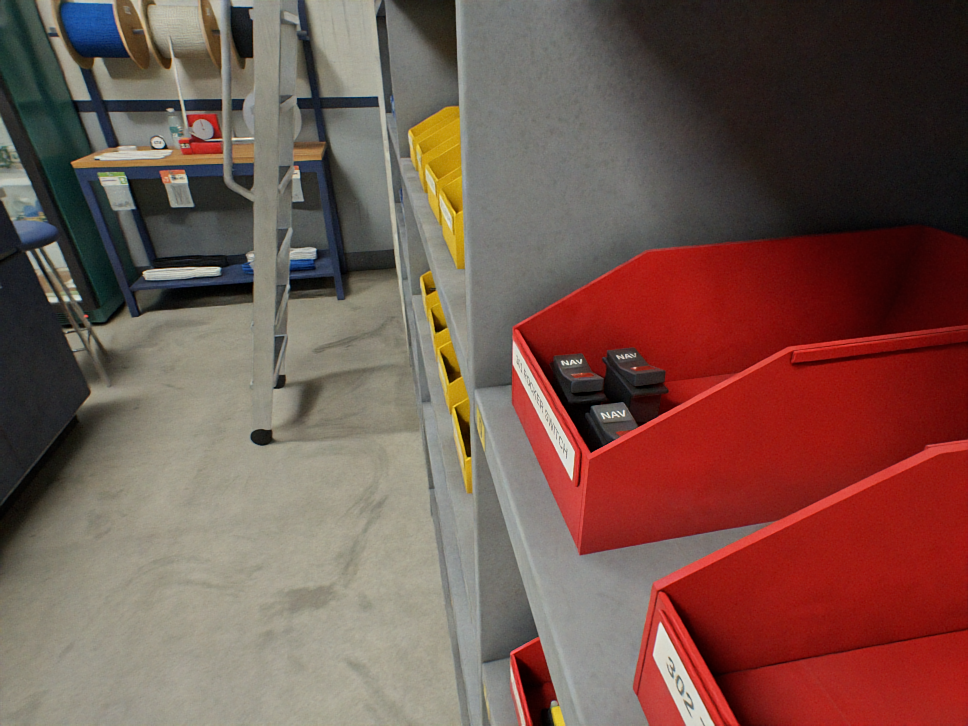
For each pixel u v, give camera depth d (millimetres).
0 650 1453
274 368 2141
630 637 232
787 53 329
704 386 393
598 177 343
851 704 206
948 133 375
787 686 211
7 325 1849
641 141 337
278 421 2293
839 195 382
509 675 559
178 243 3530
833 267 380
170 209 3426
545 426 294
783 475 271
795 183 371
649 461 247
